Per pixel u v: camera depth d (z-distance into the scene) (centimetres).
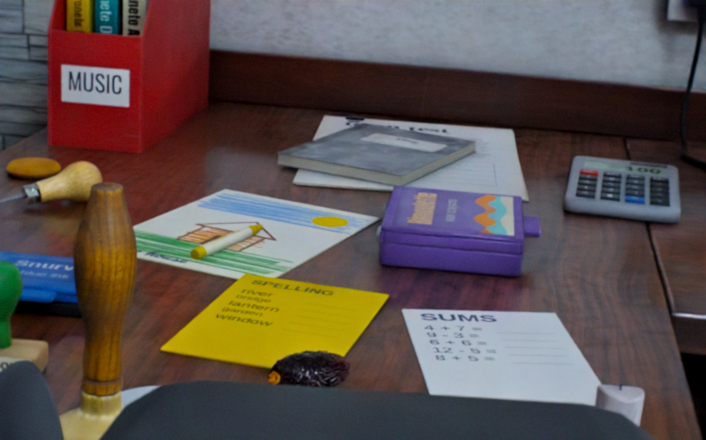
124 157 122.5
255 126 139.0
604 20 143.6
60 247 95.3
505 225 96.9
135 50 121.7
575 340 83.2
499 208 101.4
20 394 27.5
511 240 93.8
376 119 146.3
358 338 81.3
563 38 144.8
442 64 147.6
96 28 124.8
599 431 10.6
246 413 10.5
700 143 144.2
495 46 146.1
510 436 10.3
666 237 107.3
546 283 93.9
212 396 11.0
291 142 132.7
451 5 145.6
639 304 90.7
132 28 124.3
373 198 113.6
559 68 145.8
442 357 78.7
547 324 85.2
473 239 94.2
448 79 146.2
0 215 102.2
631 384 76.8
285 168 122.1
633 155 136.3
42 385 27.6
